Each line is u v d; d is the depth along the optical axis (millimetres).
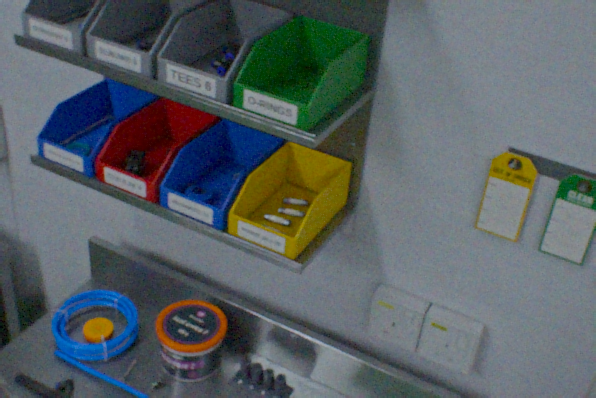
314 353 1273
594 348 1106
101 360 1302
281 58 1048
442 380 1274
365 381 1247
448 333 1175
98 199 1475
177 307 1301
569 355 1132
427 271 1183
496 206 1059
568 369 1144
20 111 1462
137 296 1429
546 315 1118
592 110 946
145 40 1119
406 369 1301
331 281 1288
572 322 1103
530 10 925
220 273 1409
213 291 1334
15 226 1649
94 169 1172
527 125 995
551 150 996
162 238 1440
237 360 1328
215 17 1086
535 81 963
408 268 1198
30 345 1316
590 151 972
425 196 1120
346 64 984
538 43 939
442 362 1208
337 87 983
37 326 1353
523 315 1137
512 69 970
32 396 1228
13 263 1720
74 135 1265
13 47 1387
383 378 1224
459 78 1009
